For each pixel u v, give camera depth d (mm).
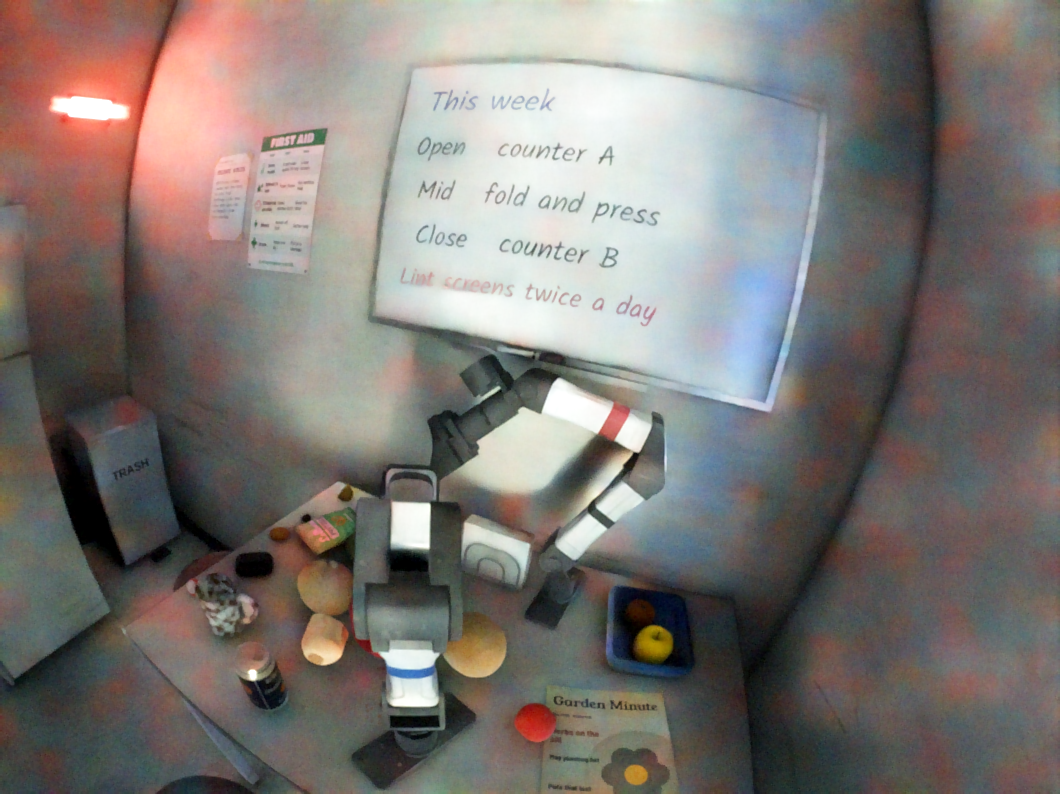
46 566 661
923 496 525
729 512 861
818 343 731
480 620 635
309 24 812
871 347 699
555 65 711
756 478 828
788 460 801
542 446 936
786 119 628
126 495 1176
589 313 826
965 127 427
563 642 725
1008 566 288
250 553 722
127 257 1261
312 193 931
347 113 856
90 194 986
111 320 1279
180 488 1483
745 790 417
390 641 325
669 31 644
